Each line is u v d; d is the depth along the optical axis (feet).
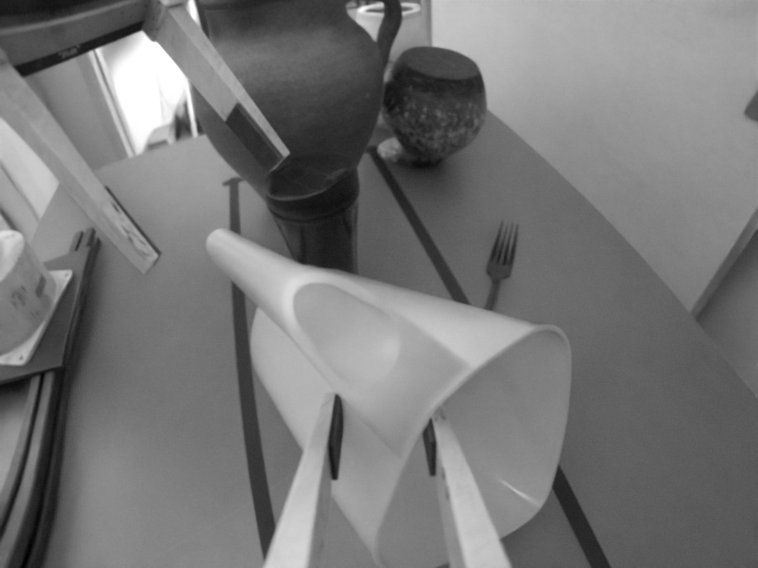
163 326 1.307
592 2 1.685
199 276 1.457
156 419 1.075
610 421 0.993
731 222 1.326
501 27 2.582
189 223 1.678
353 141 1.340
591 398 1.046
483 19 2.769
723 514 0.776
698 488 0.826
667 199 1.660
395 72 1.492
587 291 1.302
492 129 2.062
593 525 0.815
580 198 1.640
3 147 2.362
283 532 0.279
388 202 1.675
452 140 1.562
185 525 0.870
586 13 1.759
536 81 2.423
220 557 0.819
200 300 1.377
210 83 0.552
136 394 1.131
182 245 1.583
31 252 1.151
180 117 8.189
